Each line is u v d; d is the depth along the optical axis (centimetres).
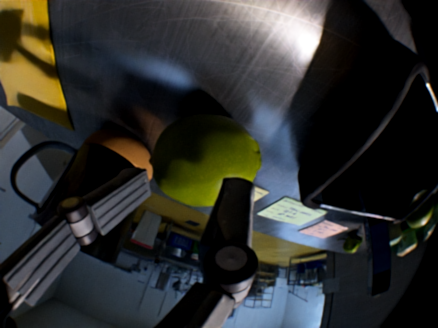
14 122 94.3
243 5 6.2
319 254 318.9
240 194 5.3
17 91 16.4
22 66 12.7
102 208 5.7
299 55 7.0
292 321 339.0
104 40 9.7
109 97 13.6
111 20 8.5
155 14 7.8
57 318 184.3
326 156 8.7
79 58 11.2
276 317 387.9
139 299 356.0
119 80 12.0
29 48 10.8
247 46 7.9
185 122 9.5
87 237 5.4
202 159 8.2
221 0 6.4
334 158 7.8
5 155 87.5
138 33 8.9
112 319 294.8
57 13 8.2
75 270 344.4
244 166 8.3
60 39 10.0
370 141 5.1
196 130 8.8
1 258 88.9
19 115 21.8
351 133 6.5
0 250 88.6
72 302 285.1
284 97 9.2
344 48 5.4
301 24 5.8
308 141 10.8
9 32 9.3
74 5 7.7
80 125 18.0
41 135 126.9
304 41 6.3
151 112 13.6
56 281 289.4
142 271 409.3
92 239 5.6
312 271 424.9
